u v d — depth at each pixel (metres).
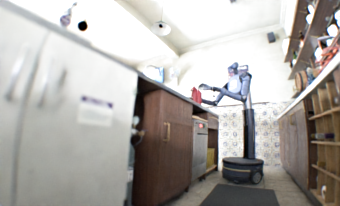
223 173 1.511
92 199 0.457
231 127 2.693
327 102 0.639
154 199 0.800
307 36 1.117
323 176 0.629
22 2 2.061
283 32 2.393
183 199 1.024
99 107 0.545
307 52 1.362
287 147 1.518
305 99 0.923
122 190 0.579
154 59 4.484
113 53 4.293
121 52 4.226
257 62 2.647
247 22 2.599
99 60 0.561
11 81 0.275
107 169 0.537
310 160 0.801
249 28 2.757
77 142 0.454
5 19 0.276
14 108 0.303
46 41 0.387
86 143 0.481
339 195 0.404
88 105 0.506
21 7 0.336
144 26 2.771
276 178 1.390
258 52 2.670
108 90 0.589
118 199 0.552
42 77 0.376
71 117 0.447
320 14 0.822
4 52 0.282
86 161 0.470
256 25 2.626
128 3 2.422
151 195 0.816
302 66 1.690
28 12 0.358
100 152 0.523
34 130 0.343
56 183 0.368
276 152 2.077
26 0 2.040
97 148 0.515
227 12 2.445
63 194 0.377
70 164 0.419
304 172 0.862
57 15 2.596
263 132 2.303
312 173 0.761
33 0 2.082
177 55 3.844
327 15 0.800
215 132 2.143
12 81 0.277
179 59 3.939
